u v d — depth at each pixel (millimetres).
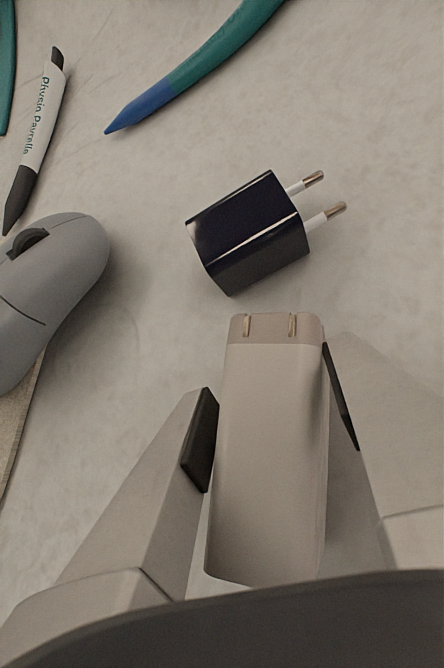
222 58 193
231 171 172
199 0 217
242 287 145
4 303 143
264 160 167
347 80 164
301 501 78
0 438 171
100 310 176
